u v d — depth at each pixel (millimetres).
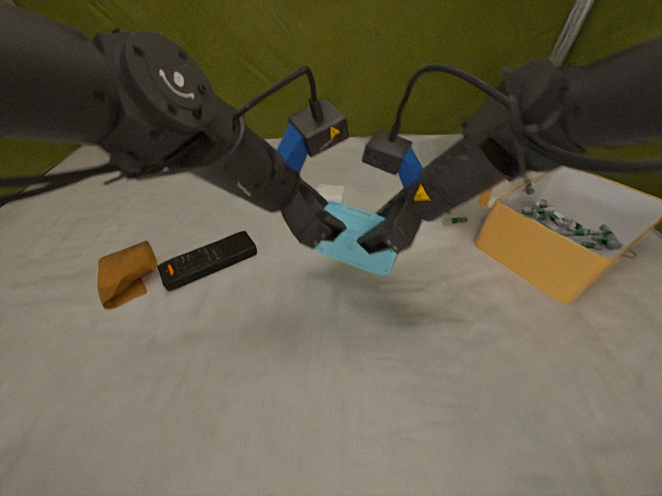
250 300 465
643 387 362
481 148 251
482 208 641
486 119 235
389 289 478
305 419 340
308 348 404
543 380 370
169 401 355
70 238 579
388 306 454
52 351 404
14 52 116
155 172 214
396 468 305
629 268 508
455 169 267
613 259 382
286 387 366
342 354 397
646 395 356
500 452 315
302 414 343
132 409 349
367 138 919
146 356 398
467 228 591
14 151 696
